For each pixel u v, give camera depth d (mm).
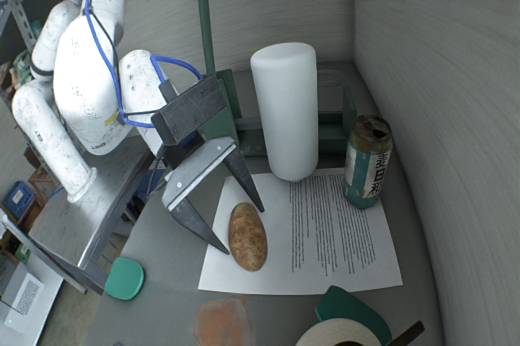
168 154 245
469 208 160
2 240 1053
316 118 288
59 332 900
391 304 215
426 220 262
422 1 203
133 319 253
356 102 532
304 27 726
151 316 255
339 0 629
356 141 251
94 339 228
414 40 256
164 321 249
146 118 226
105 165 518
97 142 208
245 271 285
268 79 236
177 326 243
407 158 336
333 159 402
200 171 262
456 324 152
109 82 171
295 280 264
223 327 238
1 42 405
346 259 268
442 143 217
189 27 782
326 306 204
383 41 400
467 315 137
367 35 521
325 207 332
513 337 71
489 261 120
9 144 1248
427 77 237
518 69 77
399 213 294
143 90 222
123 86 219
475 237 146
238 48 826
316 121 291
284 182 384
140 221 386
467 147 163
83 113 155
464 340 131
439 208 226
